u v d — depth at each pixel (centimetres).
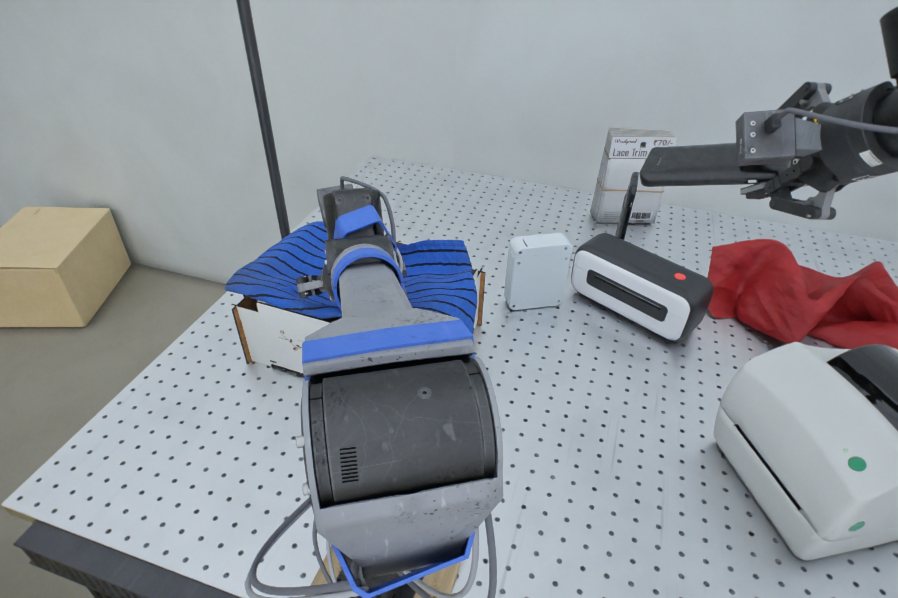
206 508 64.8
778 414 61.5
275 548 61.3
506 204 122.8
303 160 172.4
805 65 119.1
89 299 198.1
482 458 23.8
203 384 79.7
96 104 184.4
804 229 117.5
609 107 136.1
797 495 59.1
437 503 24.1
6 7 172.7
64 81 182.8
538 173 151.6
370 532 24.6
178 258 216.8
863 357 61.9
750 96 125.6
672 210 122.5
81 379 177.1
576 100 137.5
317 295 72.7
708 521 65.0
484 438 23.9
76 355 185.3
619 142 106.7
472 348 27.2
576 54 131.4
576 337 89.4
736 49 121.2
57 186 213.8
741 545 62.9
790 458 59.7
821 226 137.3
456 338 27.6
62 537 62.0
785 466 60.4
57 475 67.7
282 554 60.8
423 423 23.3
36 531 62.5
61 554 60.5
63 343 189.6
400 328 28.9
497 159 152.8
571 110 139.3
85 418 165.2
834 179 51.8
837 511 54.5
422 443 23.2
